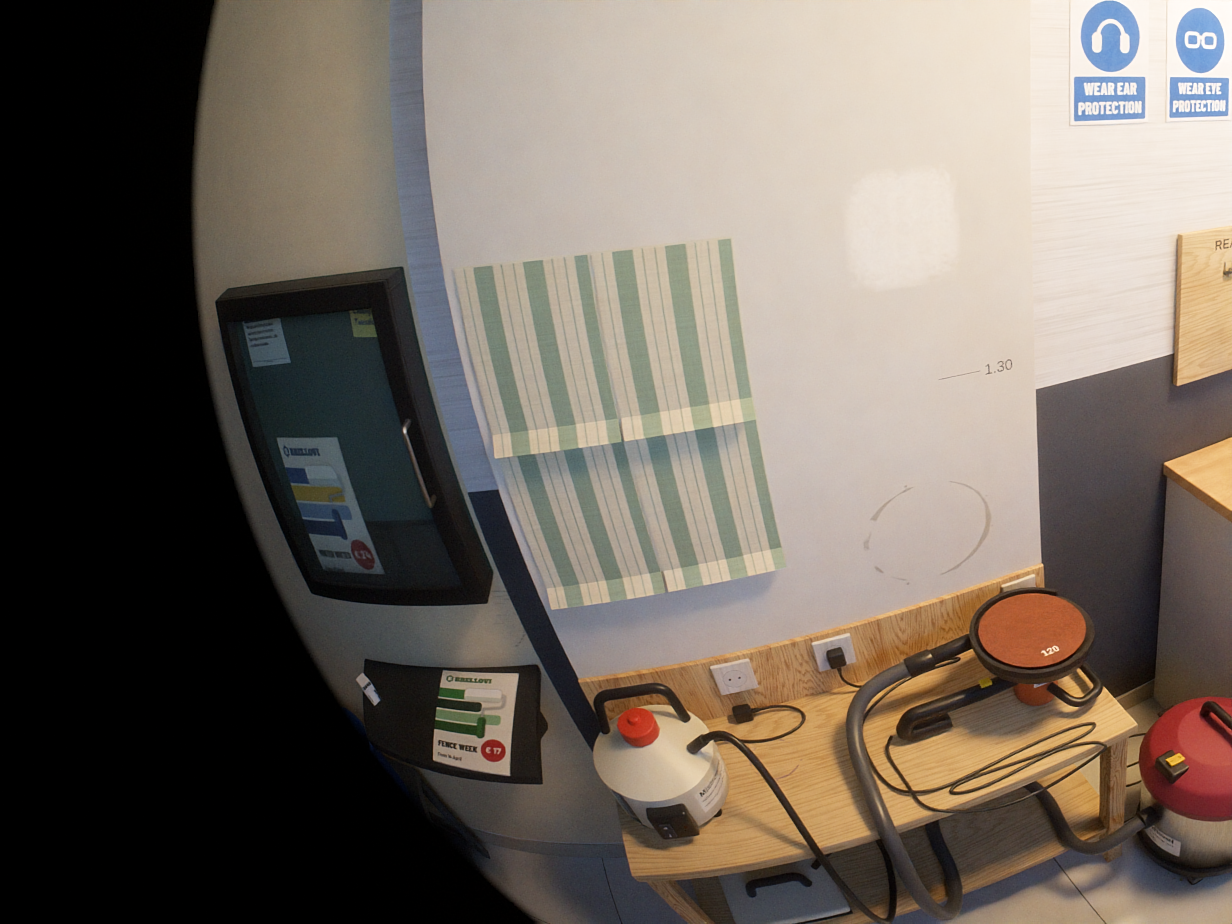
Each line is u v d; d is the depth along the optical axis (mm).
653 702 1040
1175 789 1205
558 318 922
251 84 545
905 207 1226
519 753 716
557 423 933
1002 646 1212
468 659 863
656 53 958
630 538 1015
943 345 1307
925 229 1252
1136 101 1528
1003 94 1294
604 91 923
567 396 940
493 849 745
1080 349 1554
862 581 1280
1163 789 1222
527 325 894
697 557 1087
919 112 1213
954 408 1339
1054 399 1537
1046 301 1486
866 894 1045
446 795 721
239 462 474
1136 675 1862
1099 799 1303
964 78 1248
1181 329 1678
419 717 640
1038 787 1388
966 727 1196
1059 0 1390
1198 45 1597
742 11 1021
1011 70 1295
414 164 800
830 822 922
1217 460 1751
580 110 906
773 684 1183
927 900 896
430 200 823
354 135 724
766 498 1151
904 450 1293
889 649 1321
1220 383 1816
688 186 1018
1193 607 1699
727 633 1132
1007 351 1384
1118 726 1211
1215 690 1639
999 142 1305
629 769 800
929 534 1349
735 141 1049
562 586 944
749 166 1068
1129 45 1495
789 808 868
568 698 993
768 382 1133
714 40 1005
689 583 1064
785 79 1078
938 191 1255
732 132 1044
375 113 744
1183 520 1708
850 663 1274
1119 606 1765
